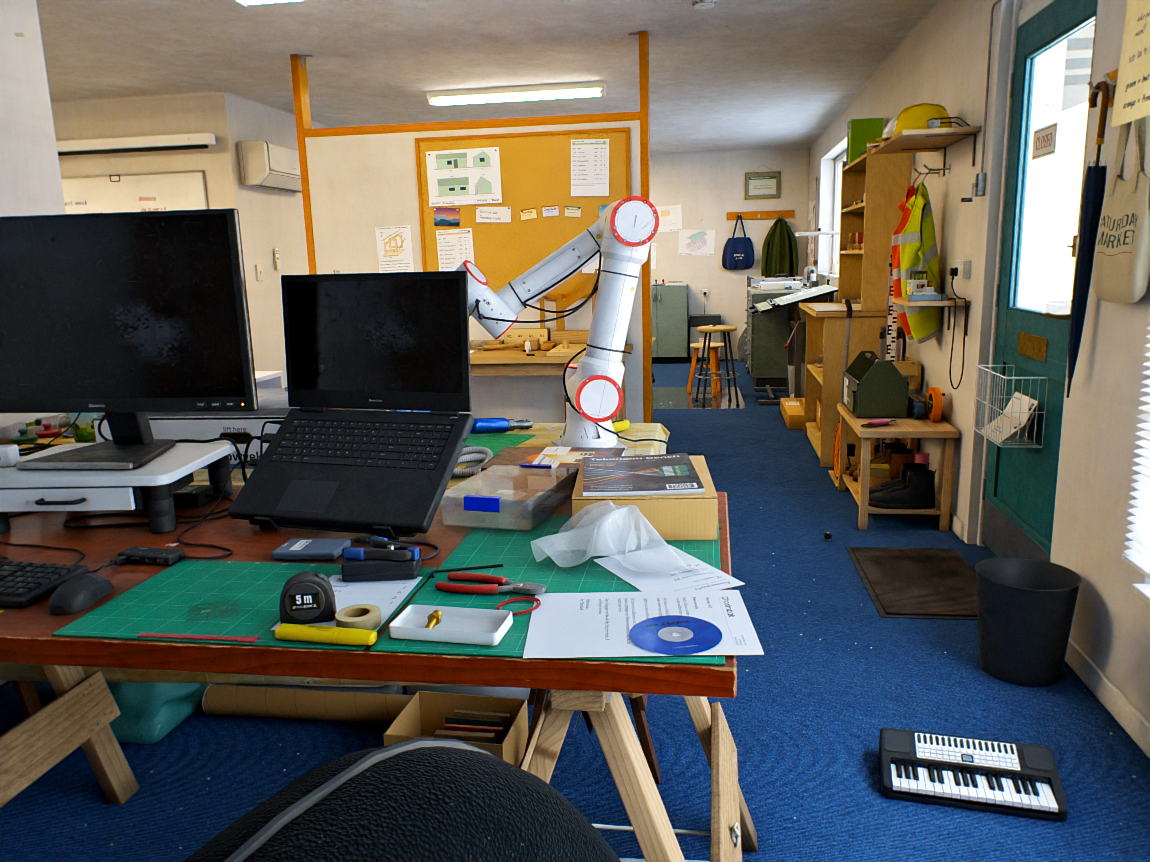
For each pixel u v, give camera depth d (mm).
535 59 5162
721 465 5216
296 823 349
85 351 1711
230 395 1697
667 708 2437
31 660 1196
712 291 10304
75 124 6040
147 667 1170
